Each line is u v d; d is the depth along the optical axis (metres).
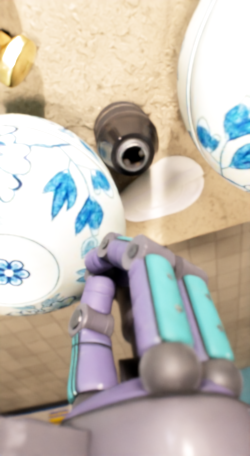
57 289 0.154
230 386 0.056
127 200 0.238
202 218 0.267
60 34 0.159
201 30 0.117
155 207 0.248
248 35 0.101
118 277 0.113
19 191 0.121
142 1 0.155
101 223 0.145
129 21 0.160
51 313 1.648
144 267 0.071
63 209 0.131
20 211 0.124
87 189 0.135
